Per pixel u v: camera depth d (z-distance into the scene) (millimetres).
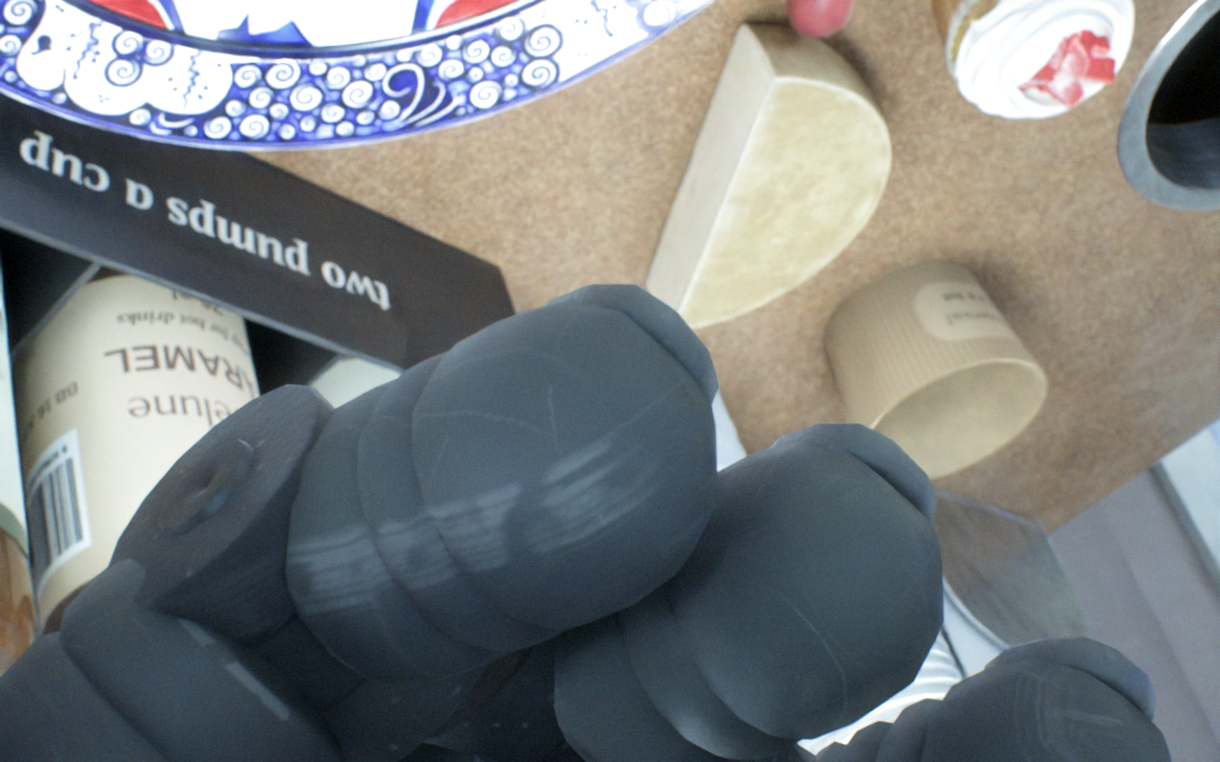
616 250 642
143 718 72
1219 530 1530
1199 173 740
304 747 75
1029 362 685
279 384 535
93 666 73
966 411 749
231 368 490
